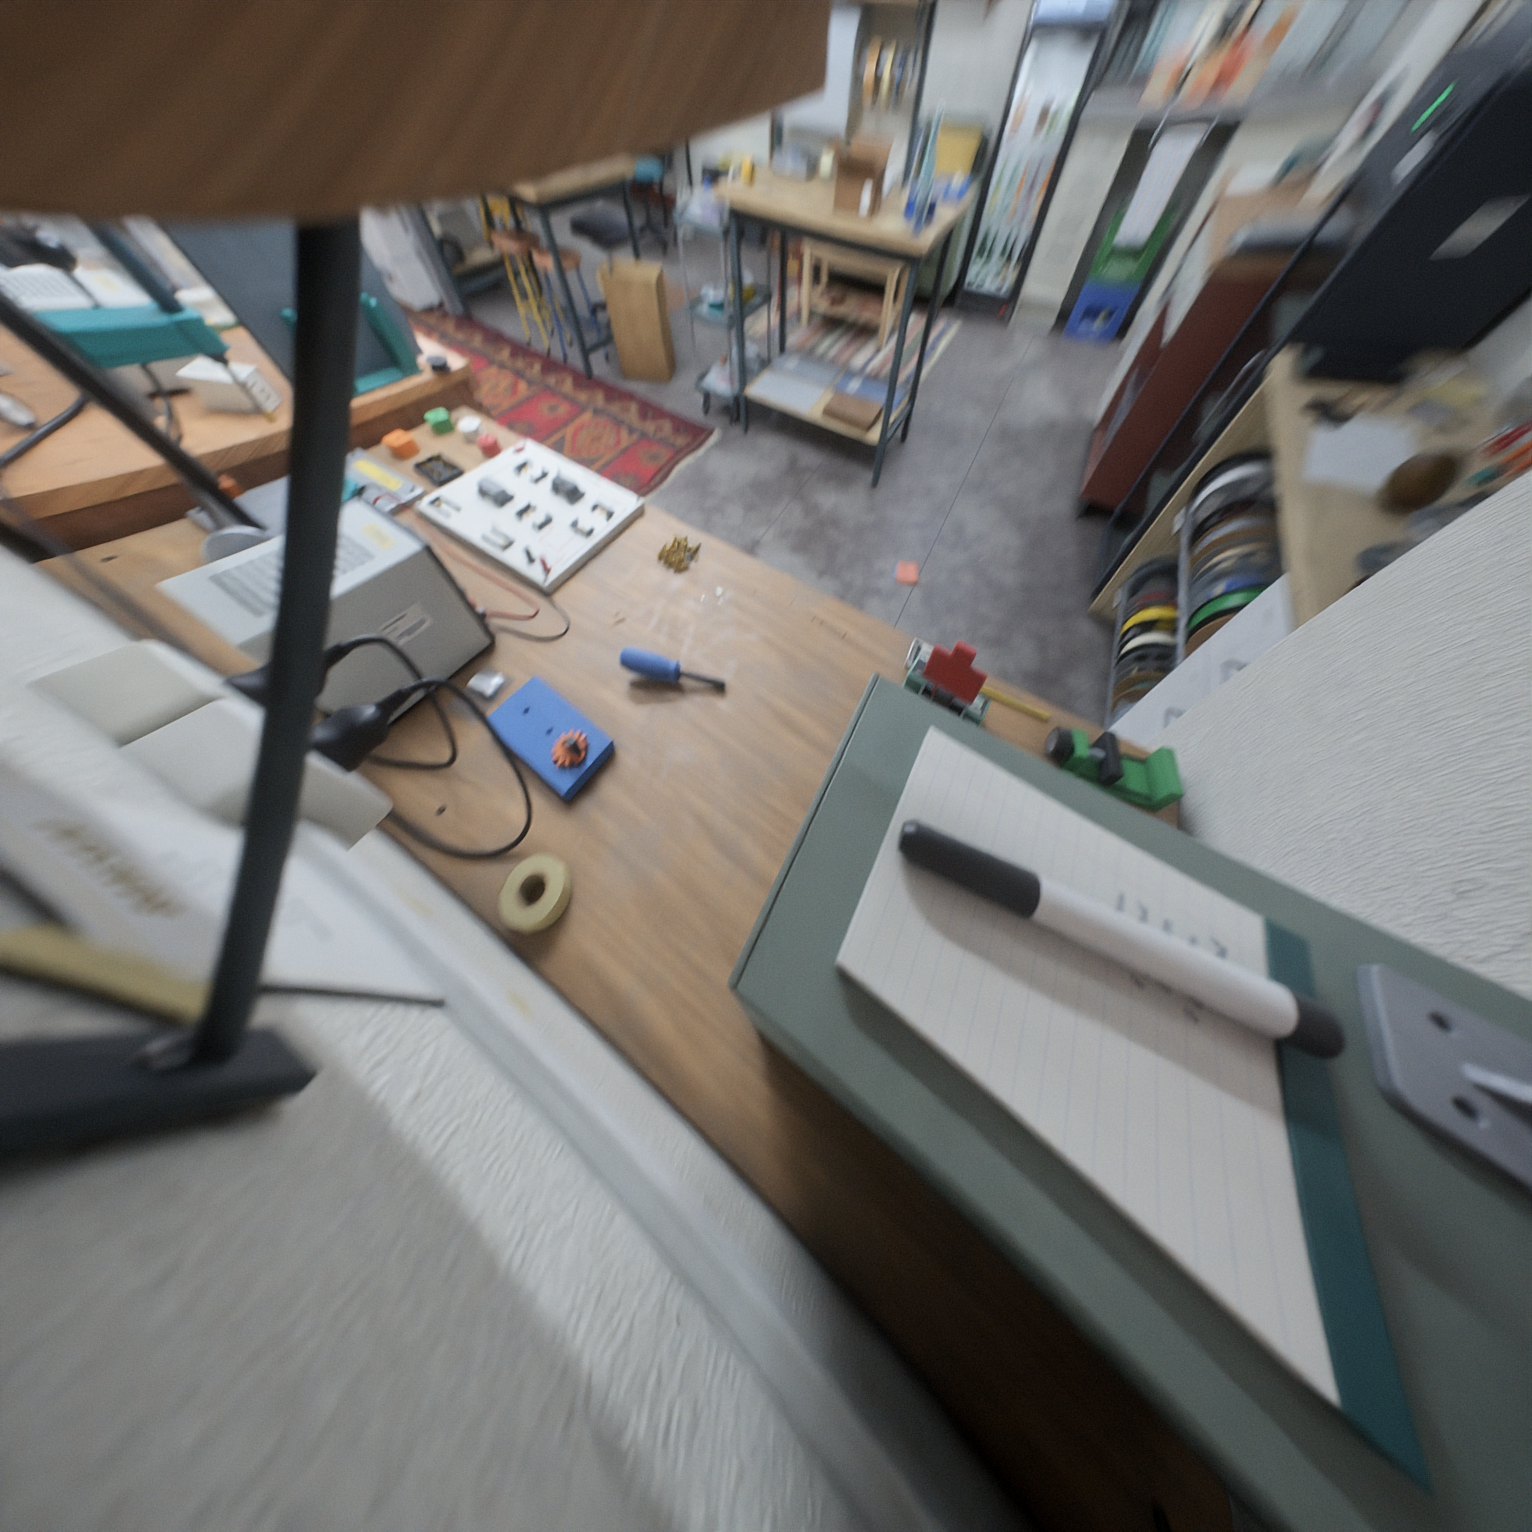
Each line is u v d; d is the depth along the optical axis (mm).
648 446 2716
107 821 205
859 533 2357
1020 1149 132
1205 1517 320
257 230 801
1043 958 151
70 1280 91
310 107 50
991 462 2757
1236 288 1794
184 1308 94
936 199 1880
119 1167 107
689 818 536
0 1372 82
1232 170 3014
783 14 100
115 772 262
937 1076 140
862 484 2599
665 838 522
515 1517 100
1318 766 447
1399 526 961
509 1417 111
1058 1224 125
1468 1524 113
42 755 239
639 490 2474
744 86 95
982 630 2012
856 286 4292
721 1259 202
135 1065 111
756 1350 191
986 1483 302
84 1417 81
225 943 115
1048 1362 339
